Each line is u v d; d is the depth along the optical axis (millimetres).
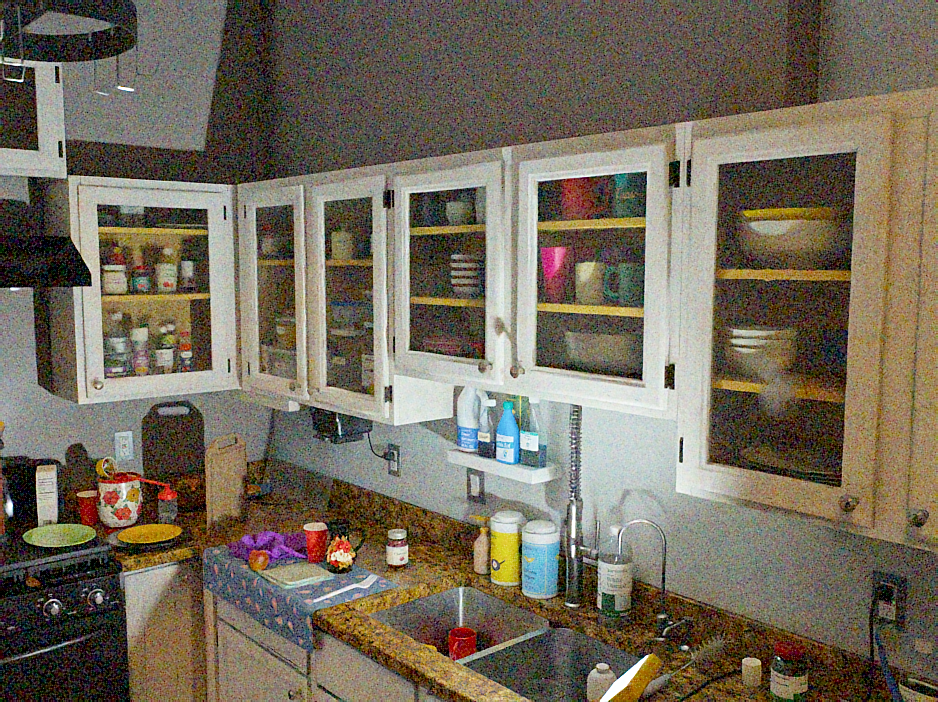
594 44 2351
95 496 3172
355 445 3349
